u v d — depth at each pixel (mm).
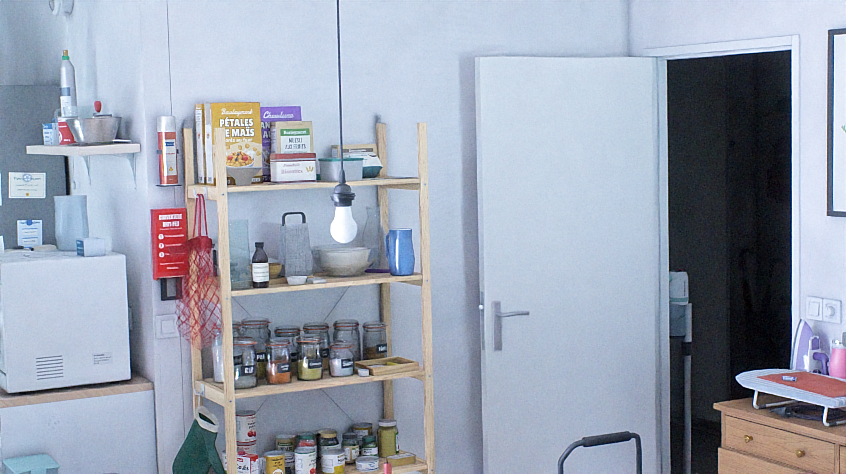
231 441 4574
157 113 4748
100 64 5171
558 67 5328
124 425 4783
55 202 5654
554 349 5404
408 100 5224
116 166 5068
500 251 5252
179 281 4800
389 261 4886
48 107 5615
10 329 4600
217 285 4703
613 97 5466
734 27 5135
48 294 4654
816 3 4760
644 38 5615
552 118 5330
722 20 5191
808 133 4833
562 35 5548
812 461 4348
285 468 4844
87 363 4735
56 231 5664
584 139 5410
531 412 5370
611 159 5480
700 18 5301
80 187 5546
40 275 4637
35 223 5619
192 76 4801
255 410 4998
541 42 5501
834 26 4693
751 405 4660
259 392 4614
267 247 4980
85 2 5303
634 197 5548
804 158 4858
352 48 5095
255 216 4950
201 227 4853
